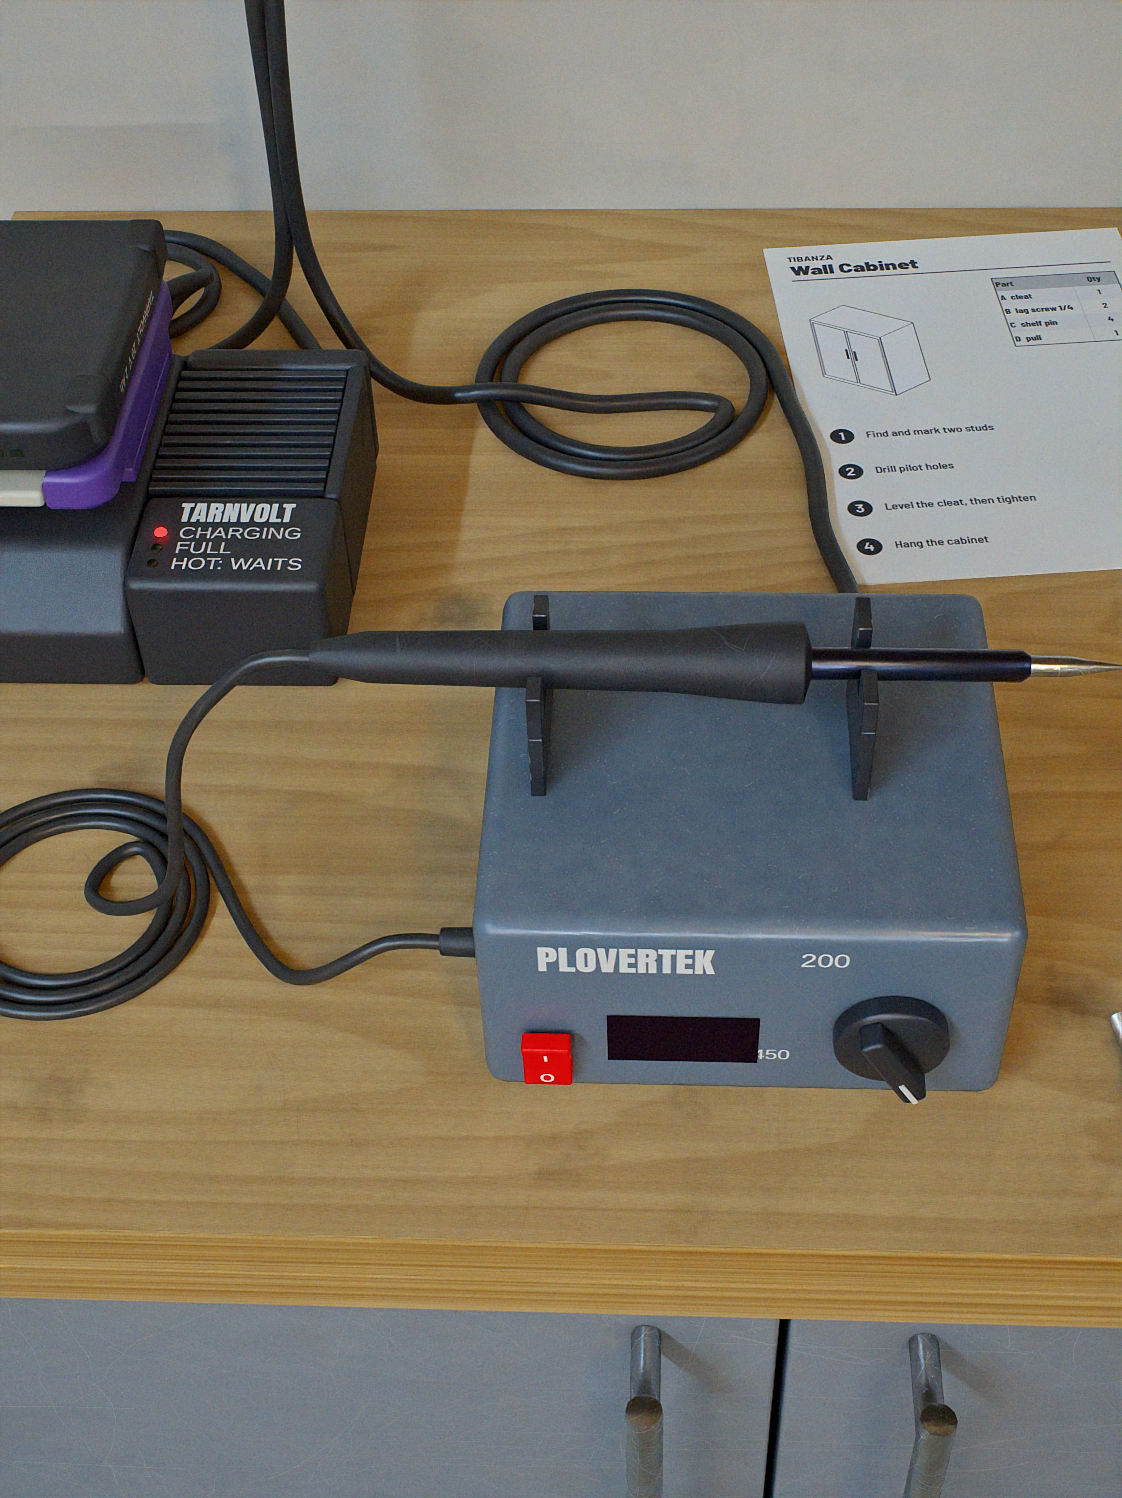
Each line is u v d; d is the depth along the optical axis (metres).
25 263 0.675
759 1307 0.553
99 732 0.670
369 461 0.734
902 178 0.861
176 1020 0.588
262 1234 0.540
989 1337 0.610
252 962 0.602
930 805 0.535
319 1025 0.585
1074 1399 0.636
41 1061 0.580
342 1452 0.689
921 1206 0.538
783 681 0.522
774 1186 0.544
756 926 0.511
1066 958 0.593
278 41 0.703
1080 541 0.717
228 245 0.868
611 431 0.771
